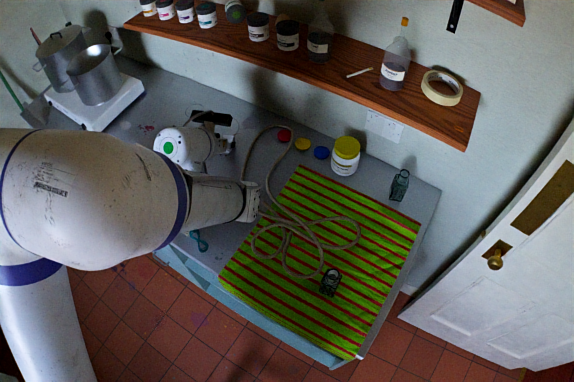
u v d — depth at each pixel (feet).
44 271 1.027
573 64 1.609
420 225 3.223
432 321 4.839
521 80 2.023
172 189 1.170
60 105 4.081
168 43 4.135
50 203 0.745
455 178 3.210
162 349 5.268
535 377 4.497
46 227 0.756
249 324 5.552
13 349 0.984
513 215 2.371
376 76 2.404
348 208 3.350
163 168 1.159
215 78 4.203
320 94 3.447
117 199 0.838
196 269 4.397
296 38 2.511
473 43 2.079
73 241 0.779
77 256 0.810
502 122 2.406
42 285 1.018
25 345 0.975
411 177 3.536
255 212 2.817
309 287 2.934
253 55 2.567
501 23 1.810
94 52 3.878
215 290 5.501
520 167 2.584
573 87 1.727
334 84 2.352
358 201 3.390
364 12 2.433
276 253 3.079
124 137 3.961
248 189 2.679
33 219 0.759
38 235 0.776
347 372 5.045
